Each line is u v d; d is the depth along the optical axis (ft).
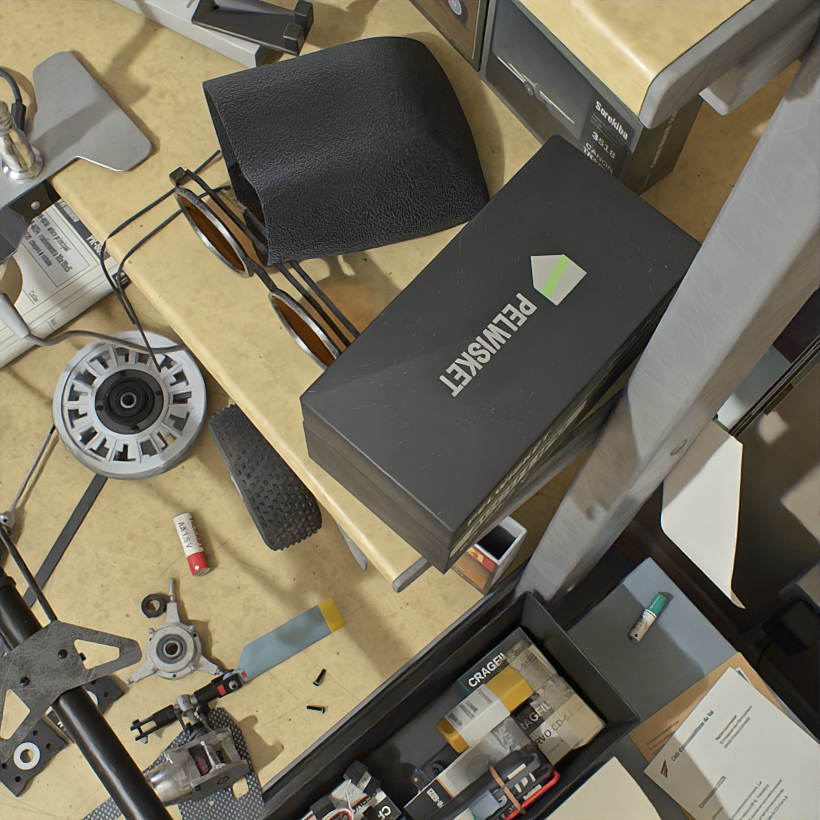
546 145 1.913
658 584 3.506
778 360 2.955
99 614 3.275
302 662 3.246
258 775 3.157
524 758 3.110
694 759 3.354
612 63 0.972
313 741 3.185
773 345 2.940
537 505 3.385
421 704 3.341
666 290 1.842
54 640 2.504
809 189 1.211
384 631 3.274
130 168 2.198
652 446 1.962
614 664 3.436
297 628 3.225
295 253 2.037
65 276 3.451
